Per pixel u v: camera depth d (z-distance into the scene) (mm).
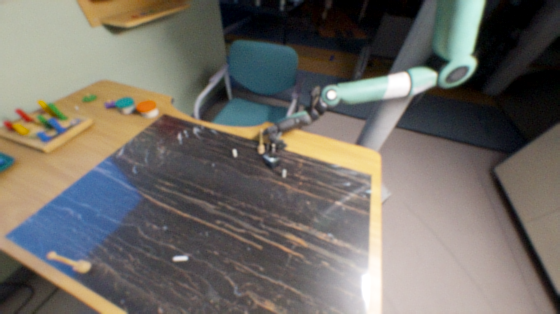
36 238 509
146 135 787
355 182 657
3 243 499
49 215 552
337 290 450
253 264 482
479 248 1253
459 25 496
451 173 1669
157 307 420
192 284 450
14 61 820
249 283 454
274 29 4339
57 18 901
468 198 1504
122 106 841
